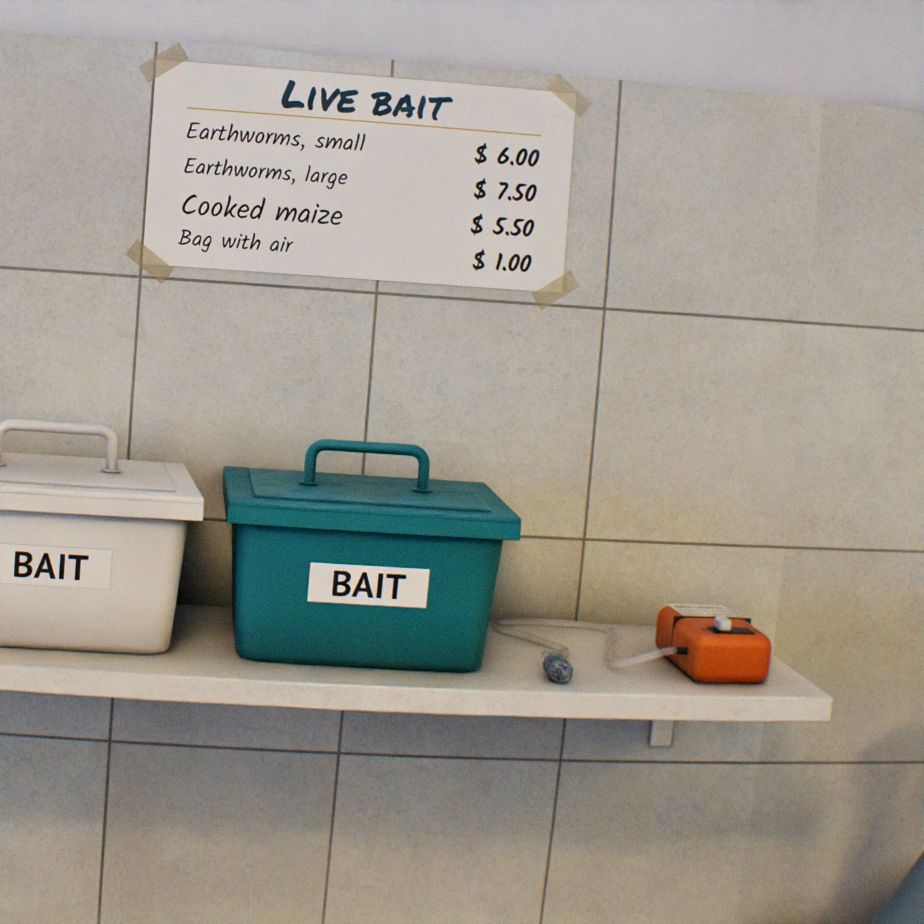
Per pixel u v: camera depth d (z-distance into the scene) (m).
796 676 1.423
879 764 1.612
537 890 1.604
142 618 1.382
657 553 1.592
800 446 1.592
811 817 1.612
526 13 1.575
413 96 1.561
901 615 1.605
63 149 1.552
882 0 1.588
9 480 1.373
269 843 1.591
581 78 1.567
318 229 1.563
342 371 1.571
